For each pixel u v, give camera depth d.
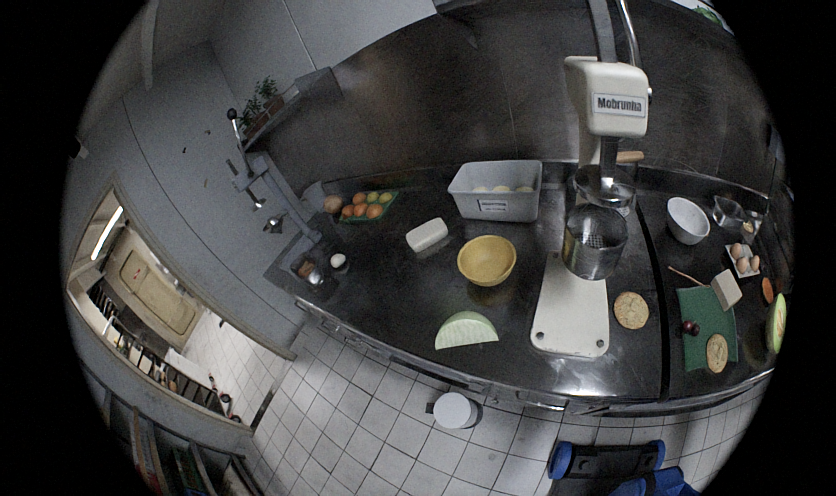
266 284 1.382
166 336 1.816
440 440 0.899
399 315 0.539
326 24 0.517
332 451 0.944
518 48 0.428
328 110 0.837
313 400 1.250
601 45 0.105
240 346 1.869
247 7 0.425
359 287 0.656
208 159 0.911
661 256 0.358
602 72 0.111
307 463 0.878
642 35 0.206
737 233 0.208
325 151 1.046
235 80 0.835
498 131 0.649
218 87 0.817
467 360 0.406
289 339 1.539
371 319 0.556
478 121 0.652
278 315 1.464
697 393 0.126
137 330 1.243
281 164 1.310
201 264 0.942
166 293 2.001
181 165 0.746
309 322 1.719
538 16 0.332
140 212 0.522
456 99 0.624
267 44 0.613
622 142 0.464
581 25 0.294
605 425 0.628
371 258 0.735
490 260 0.561
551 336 0.362
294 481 0.760
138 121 0.356
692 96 0.209
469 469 0.737
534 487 0.552
